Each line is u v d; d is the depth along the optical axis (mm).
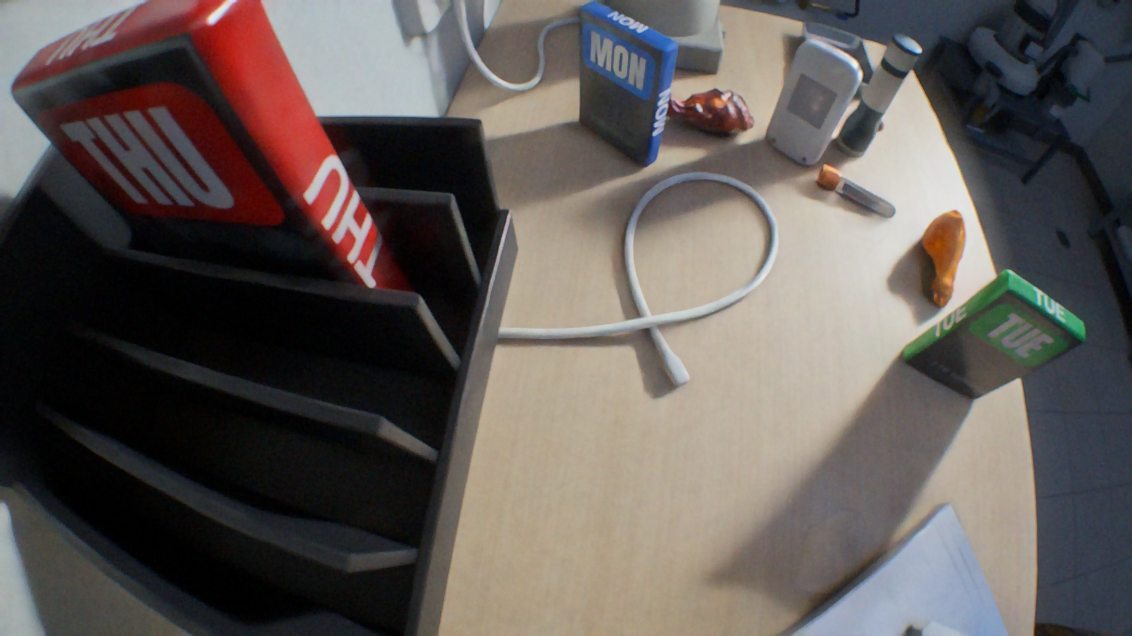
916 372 297
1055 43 1285
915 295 327
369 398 140
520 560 249
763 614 229
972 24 1425
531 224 356
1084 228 1486
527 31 483
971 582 209
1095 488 942
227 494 92
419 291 153
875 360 302
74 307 97
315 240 91
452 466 122
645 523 258
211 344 148
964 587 208
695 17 405
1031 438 1063
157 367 89
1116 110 1357
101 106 56
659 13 401
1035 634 575
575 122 409
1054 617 771
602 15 298
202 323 146
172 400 137
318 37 216
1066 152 1742
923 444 271
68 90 52
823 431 280
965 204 375
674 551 250
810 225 357
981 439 269
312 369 144
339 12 228
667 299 327
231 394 87
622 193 370
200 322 145
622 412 290
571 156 389
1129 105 1252
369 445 108
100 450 77
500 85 402
